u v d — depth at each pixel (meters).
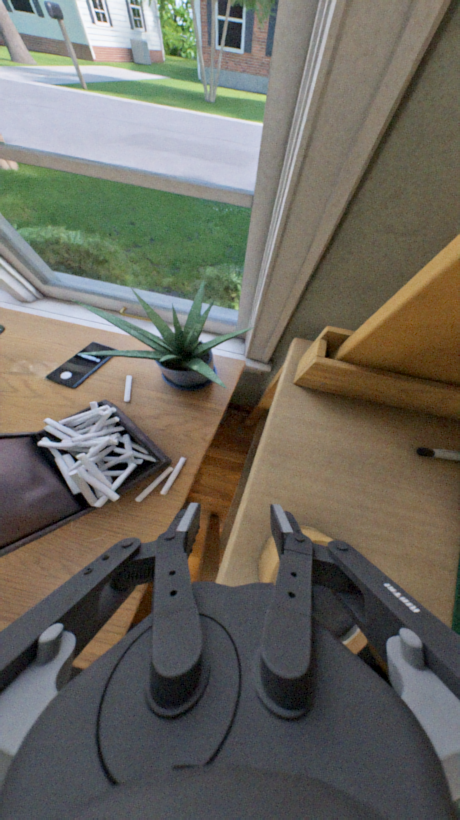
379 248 0.259
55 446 0.324
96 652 0.256
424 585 0.228
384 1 0.125
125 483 0.314
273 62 0.188
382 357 0.252
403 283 0.294
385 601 0.069
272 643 0.051
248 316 0.515
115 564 0.084
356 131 0.171
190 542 0.116
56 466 0.317
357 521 0.254
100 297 0.577
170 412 0.426
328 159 0.191
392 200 0.215
